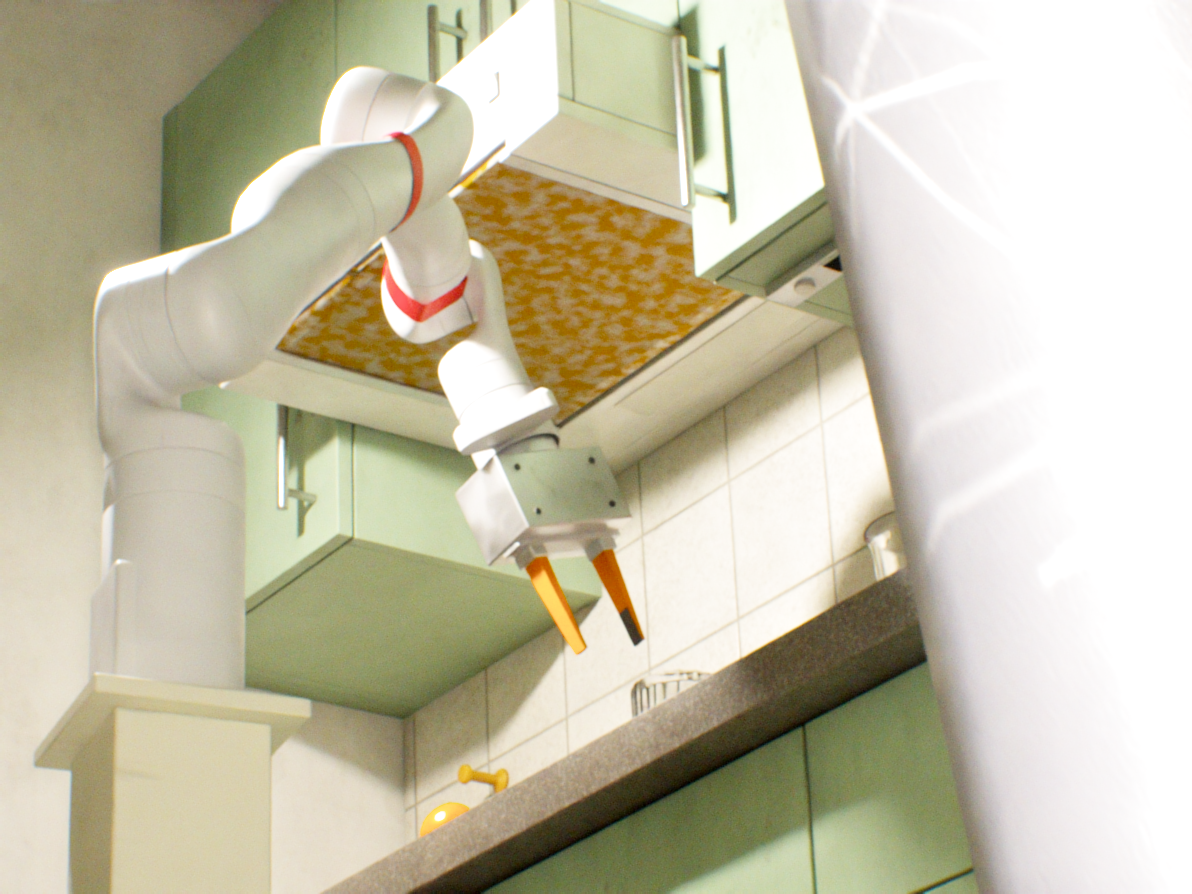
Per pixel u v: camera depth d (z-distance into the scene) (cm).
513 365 274.1
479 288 275.9
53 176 366.2
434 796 355.4
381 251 295.7
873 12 12.5
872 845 198.4
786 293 276.0
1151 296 11.7
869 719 201.4
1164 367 11.6
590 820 222.8
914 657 198.4
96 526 351.1
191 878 191.6
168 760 194.2
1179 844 11.1
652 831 218.4
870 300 12.6
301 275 218.9
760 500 316.2
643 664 326.9
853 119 12.5
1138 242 11.8
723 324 309.5
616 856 221.3
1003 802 11.6
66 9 376.8
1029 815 11.5
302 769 354.4
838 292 278.7
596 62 279.1
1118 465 11.5
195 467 204.0
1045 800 11.4
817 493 308.6
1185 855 11.0
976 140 12.1
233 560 203.5
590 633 336.4
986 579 11.8
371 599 334.0
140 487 203.3
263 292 212.5
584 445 331.9
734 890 209.2
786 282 274.5
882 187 12.4
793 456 313.2
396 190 236.0
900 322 12.2
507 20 313.6
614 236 294.1
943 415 12.0
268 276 213.9
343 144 234.2
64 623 343.8
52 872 331.3
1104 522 11.5
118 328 209.8
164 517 202.1
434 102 245.9
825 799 203.3
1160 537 11.4
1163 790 11.1
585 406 325.3
